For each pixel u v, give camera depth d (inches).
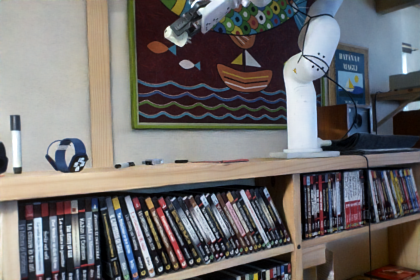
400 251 68.75
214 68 75.72
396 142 62.08
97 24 62.56
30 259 30.58
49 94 58.86
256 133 82.80
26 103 57.01
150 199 36.60
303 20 90.54
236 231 42.54
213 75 75.57
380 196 58.82
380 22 110.12
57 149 33.64
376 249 68.42
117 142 64.97
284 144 87.60
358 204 55.35
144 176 35.07
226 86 77.38
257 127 81.48
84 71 61.93
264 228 45.00
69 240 32.31
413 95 98.64
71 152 60.64
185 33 40.26
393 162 58.65
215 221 40.95
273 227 45.80
